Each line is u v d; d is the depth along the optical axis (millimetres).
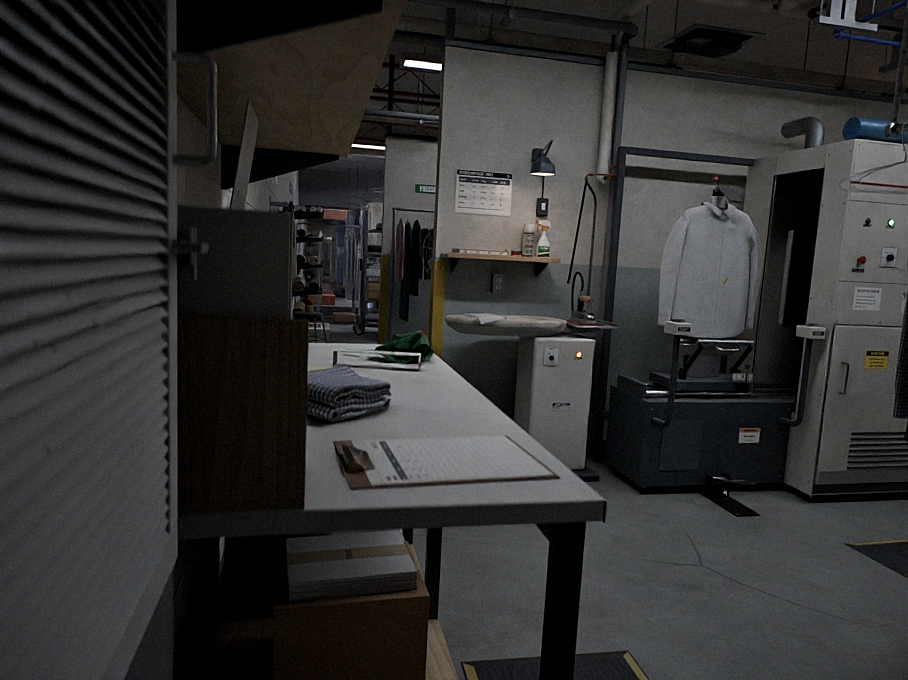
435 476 947
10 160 301
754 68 4238
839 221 3322
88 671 391
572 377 3618
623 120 3920
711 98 4027
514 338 3955
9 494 290
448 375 1779
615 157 3855
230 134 1852
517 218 3857
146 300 517
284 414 794
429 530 1867
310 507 821
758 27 5234
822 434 3423
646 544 2872
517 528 2969
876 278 3379
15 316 284
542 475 978
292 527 810
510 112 3762
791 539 3009
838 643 2176
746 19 5082
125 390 457
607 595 2411
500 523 872
